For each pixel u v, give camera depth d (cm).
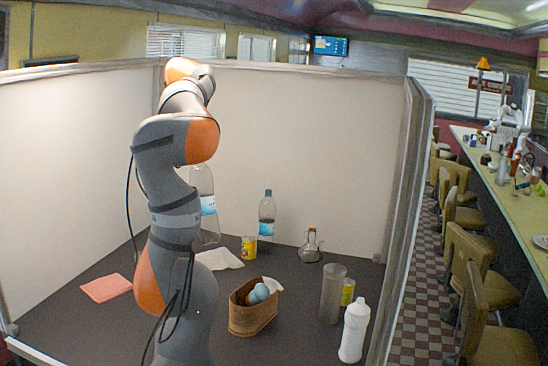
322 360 146.3
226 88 222.3
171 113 118.5
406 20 705.1
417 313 320.8
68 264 179.0
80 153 179.1
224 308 174.8
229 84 221.3
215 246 229.9
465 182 376.5
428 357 267.7
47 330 144.2
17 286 146.8
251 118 223.2
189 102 116.8
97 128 188.4
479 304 154.8
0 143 131.7
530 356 166.8
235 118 225.6
